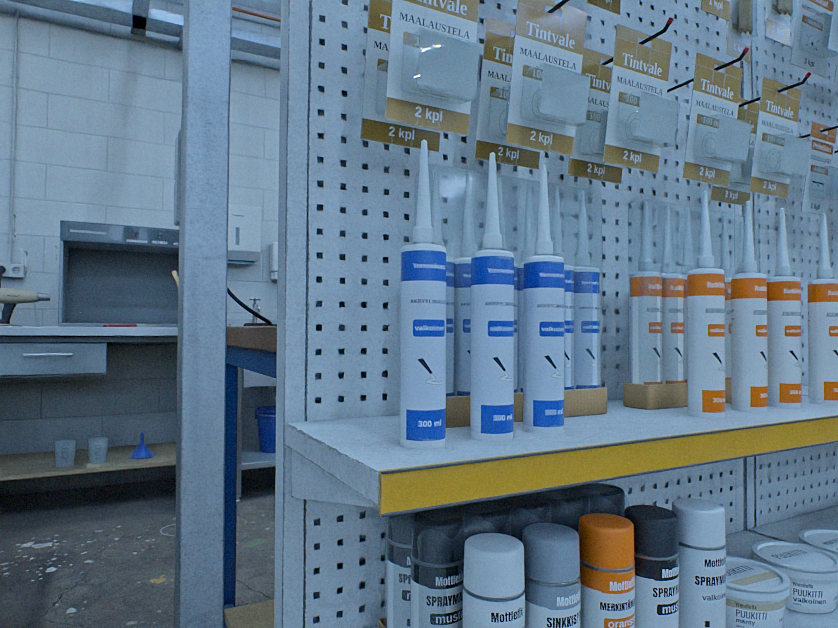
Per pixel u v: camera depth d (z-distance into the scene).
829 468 1.392
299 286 0.785
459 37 0.726
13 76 3.085
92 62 3.283
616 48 0.846
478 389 0.659
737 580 0.825
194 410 0.797
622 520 0.693
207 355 0.806
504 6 0.953
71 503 2.929
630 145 0.884
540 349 0.701
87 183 3.263
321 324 0.839
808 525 1.259
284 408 0.773
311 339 0.789
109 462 2.851
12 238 3.092
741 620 0.799
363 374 0.868
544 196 0.724
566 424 0.769
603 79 0.937
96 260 3.226
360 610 0.860
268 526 2.617
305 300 0.788
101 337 2.664
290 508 0.774
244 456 3.151
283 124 0.798
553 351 0.701
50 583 2.005
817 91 1.396
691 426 0.756
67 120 3.221
